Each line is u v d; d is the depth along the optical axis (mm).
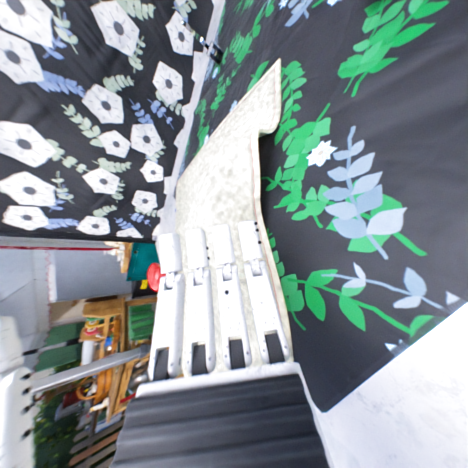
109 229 632
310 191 167
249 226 108
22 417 67
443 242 96
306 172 173
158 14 423
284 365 67
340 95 153
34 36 352
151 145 561
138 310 1259
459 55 99
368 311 120
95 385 2298
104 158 516
